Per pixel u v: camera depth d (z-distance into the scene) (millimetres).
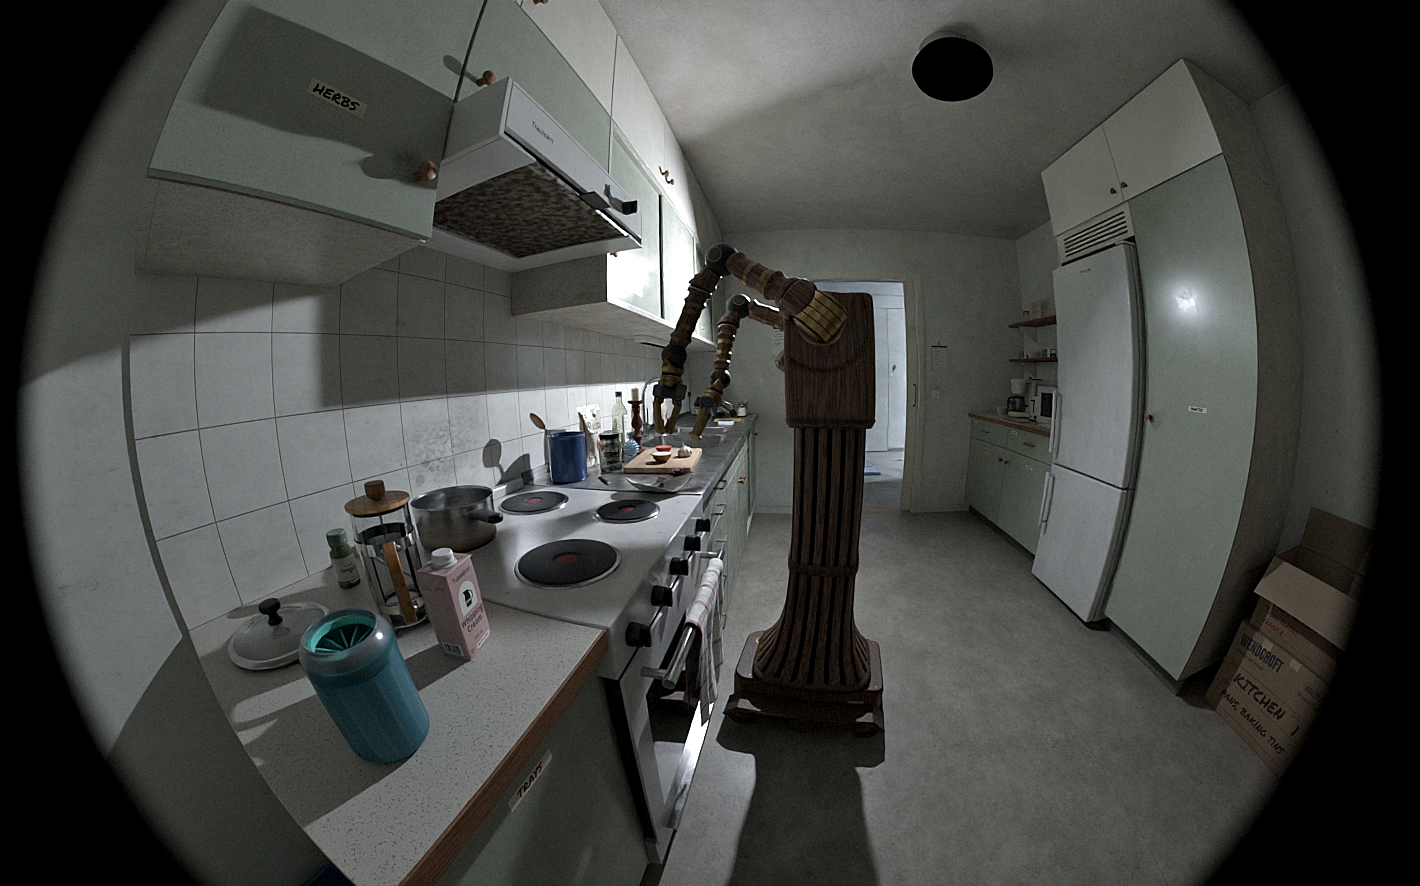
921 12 673
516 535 743
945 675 1186
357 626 236
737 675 1172
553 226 773
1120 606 979
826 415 940
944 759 800
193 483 251
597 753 427
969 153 1471
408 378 722
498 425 1046
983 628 1411
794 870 546
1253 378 391
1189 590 606
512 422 1110
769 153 1792
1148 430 944
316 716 198
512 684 327
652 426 2390
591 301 1024
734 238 3089
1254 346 372
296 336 443
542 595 518
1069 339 1420
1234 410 484
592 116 827
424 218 407
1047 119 976
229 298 300
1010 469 2182
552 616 469
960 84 823
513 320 1096
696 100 1332
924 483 3008
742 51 1015
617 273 1119
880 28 799
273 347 398
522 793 262
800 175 2029
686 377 3245
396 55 266
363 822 120
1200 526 614
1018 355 2562
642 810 535
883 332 5458
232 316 311
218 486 296
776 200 2413
